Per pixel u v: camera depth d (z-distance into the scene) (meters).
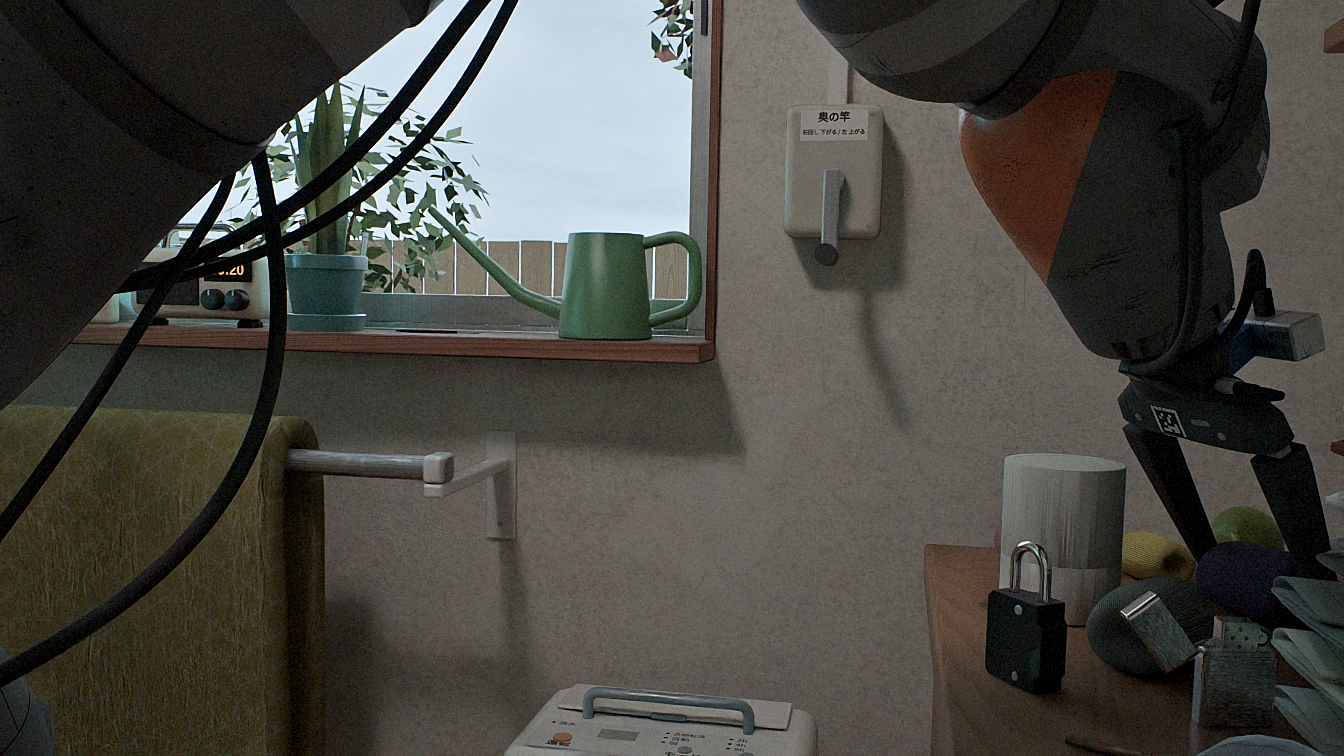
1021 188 0.646
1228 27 0.591
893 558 1.325
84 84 0.379
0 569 1.267
